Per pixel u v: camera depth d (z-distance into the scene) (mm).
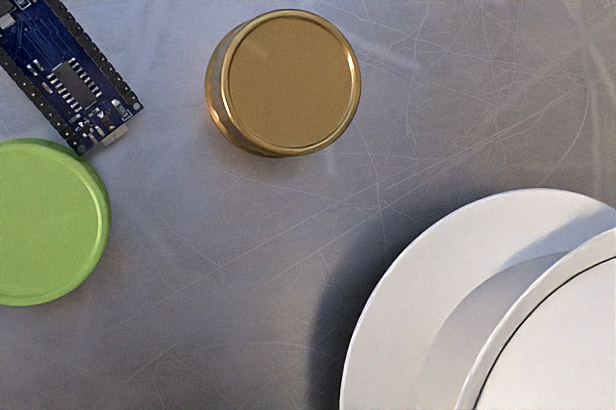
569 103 206
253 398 186
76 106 162
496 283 164
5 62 148
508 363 135
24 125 165
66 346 172
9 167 149
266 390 187
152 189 174
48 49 158
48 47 157
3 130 164
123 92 162
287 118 165
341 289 190
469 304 166
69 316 171
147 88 172
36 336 169
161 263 176
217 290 181
